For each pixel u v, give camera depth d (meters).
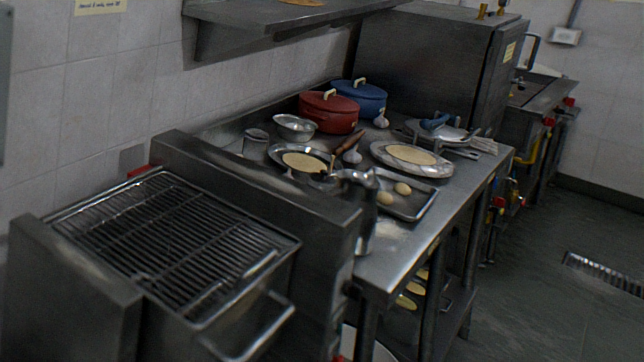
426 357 2.040
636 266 3.369
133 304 1.039
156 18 1.687
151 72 1.727
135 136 1.737
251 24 1.605
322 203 1.310
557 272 3.144
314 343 1.300
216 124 2.029
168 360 1.052
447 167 2.006
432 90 2.605
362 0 2.219
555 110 3.247
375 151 2.079
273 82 2.365
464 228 2.582
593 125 4.004
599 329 2.814
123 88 1.643
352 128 2.316
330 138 2.265
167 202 1.492
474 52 2.486
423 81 2.626
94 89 1.549
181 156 1.515
